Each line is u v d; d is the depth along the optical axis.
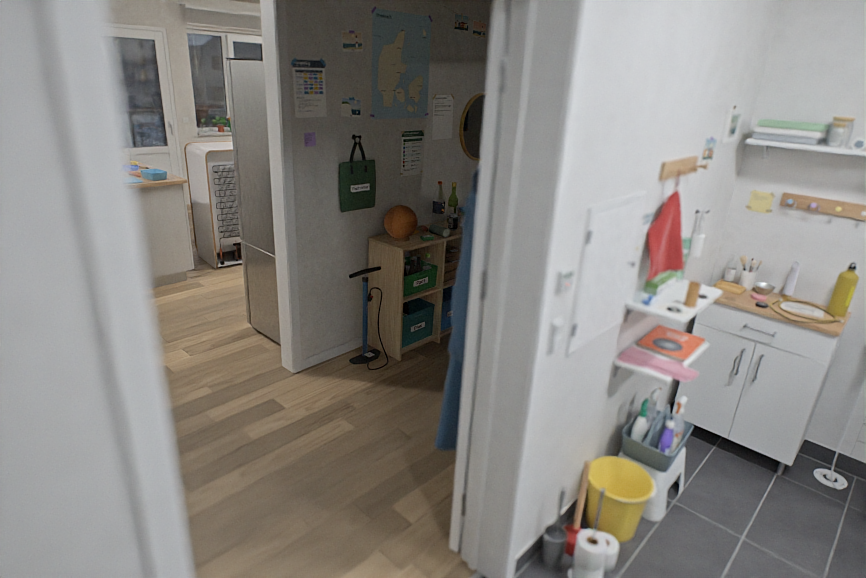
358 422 3.058
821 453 2.922
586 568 2.075
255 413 3.088
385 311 3.705
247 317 4.030
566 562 2.243
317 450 2.818
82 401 0.767
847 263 2.653
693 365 2.951
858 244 2.606
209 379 3.392
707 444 3.032
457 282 2.003
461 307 1.998
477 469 2.043
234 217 5.181
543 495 2.161
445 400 2.232
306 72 2.973
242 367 3.545
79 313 0.731
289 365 3.519
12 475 0.728
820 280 2.745
